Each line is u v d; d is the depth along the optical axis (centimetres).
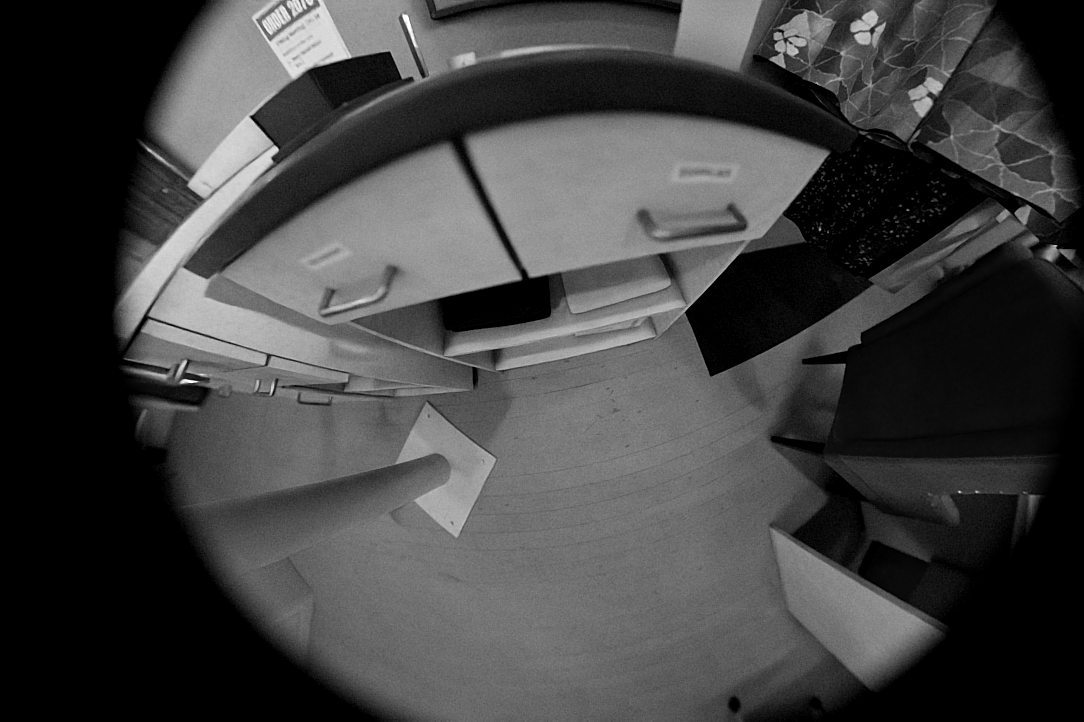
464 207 12.5
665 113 10.4
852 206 32.3
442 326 48.3
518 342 48.9
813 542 37.3
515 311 46.1
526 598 33.6
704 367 85.6
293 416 49.6
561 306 54.1
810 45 15.9
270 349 11.0
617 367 85.8
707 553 44.3
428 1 11.3
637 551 47.0
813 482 53.0
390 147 6.8
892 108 11.2
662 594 35.8
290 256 8.1
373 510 23.2
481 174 10.9
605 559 45.3
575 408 76.9
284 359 12.9
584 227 17.8
